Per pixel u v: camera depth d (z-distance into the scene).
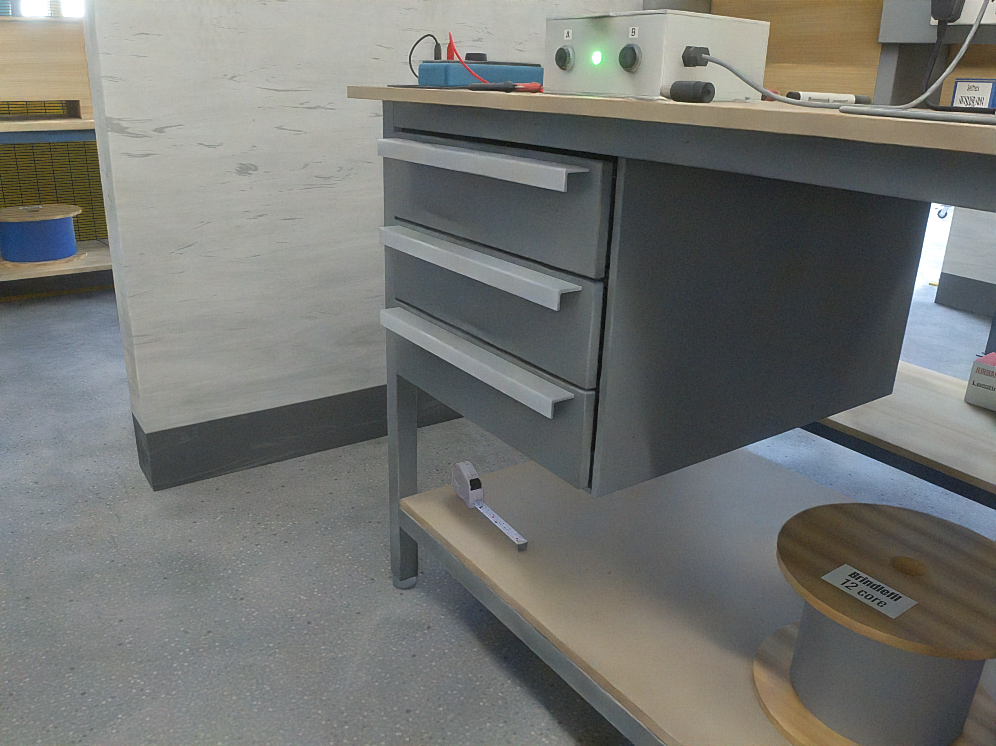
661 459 1.009
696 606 1.154
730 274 0.976
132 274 1.648
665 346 0.947
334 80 1.766
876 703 0.866
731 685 1.000
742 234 0.966
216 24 1.590
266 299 1.834
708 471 1.562
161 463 1.808
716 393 1.033
